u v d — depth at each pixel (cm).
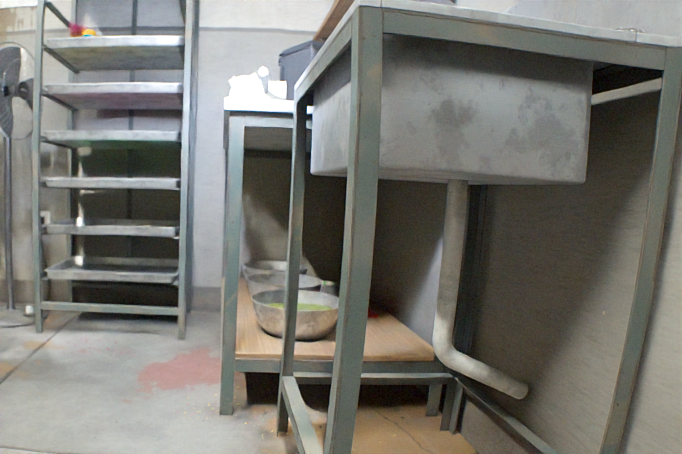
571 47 50.9
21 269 231.6
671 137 52.2
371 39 51.8
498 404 93.2
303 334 130.0
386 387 143.4
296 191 105.7
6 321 194.5
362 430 116.1
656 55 50.6
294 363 121.1
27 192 225.3
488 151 58.1
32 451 101.5
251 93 118.3
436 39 55.9
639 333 56.7
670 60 50.6
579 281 73.2
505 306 96.7
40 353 164.6
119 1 209.2
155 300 232.4
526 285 89.1
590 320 70.1
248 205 223.8
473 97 57.0
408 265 155.1
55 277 186.1
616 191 64.8
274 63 212.5
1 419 114.8
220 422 120.1
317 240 225.6
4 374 144.0
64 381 141.5
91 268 212.0
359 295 56.8
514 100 56.8
